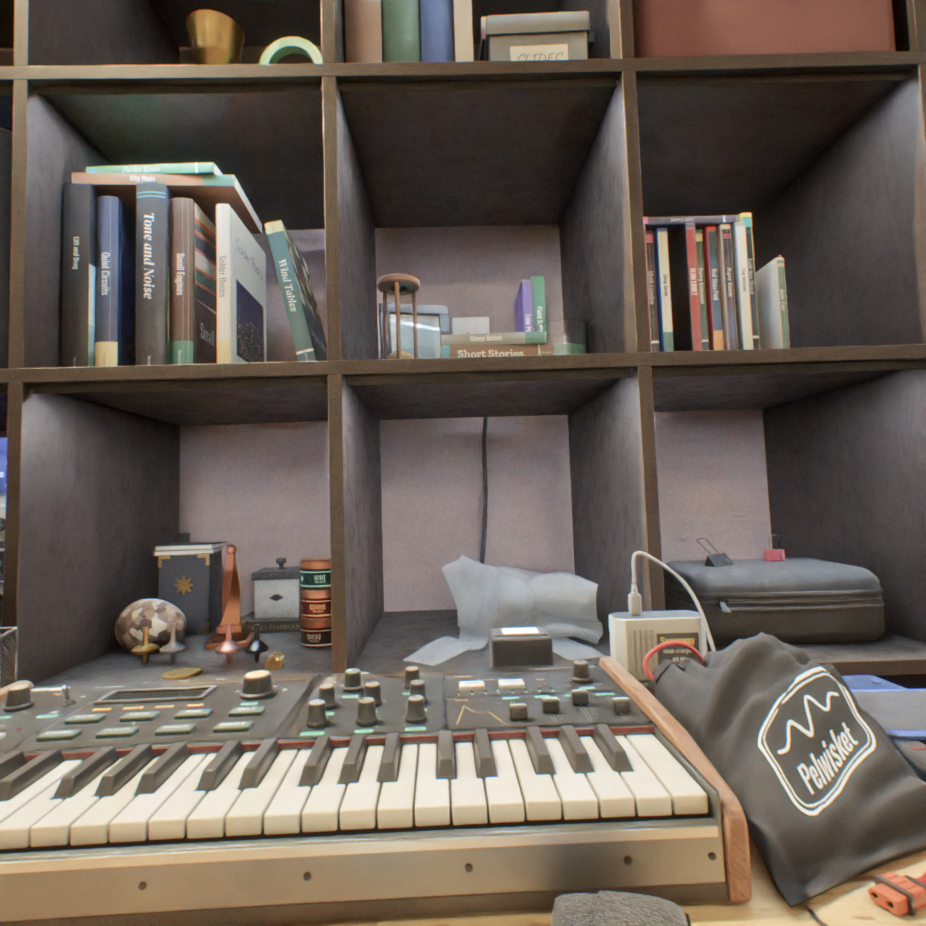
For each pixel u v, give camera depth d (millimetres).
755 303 736
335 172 677
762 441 1096
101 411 800
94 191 739
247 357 782
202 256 767
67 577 719
